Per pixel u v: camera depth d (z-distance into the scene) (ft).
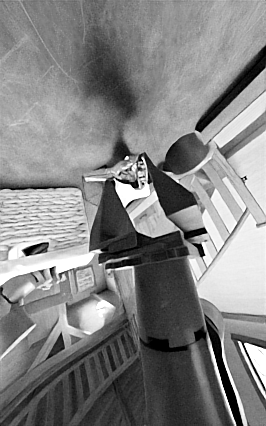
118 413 8.034
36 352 6.782
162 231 5.525
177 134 0.859
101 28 0.305
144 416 7.788
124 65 0.413
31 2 0.249
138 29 0.329
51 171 0.781
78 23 0.286
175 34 0.361
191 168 1.205
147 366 0.194
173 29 0.348
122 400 7.859
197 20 0.343
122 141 0.770
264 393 4.438
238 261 5.458
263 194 4.600
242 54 0.463
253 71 0.515
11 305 0.595
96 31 0.308
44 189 0.885
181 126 0.799
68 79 0.395
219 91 0.617
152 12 0.306
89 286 20.171
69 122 0.549
